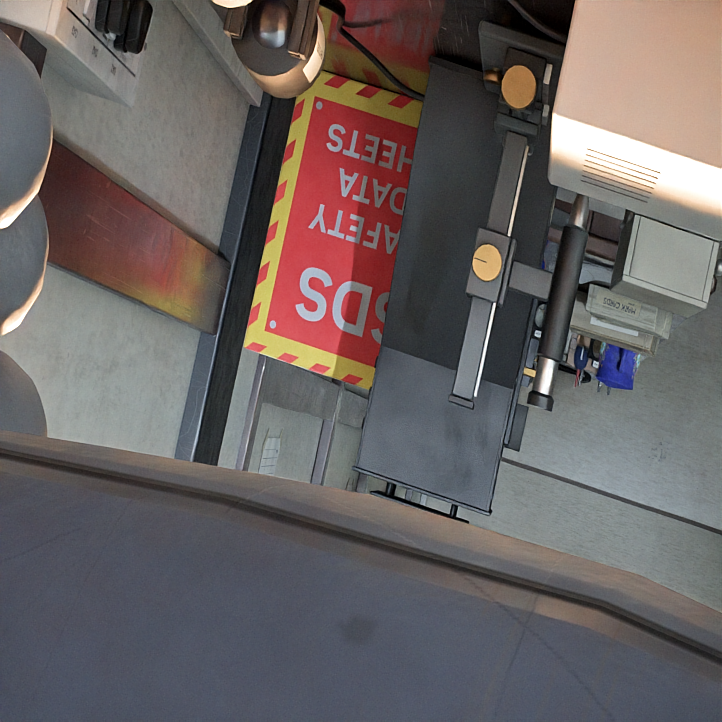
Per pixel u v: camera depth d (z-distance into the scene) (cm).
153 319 219.6
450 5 189.3
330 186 249.8
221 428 266.3
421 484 222.9
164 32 195.0
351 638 6.0
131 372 213.7
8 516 6.5
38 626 6.2
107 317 196.6
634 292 249.9
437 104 213.5
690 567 886.2
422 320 221.7
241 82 234.4
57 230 162.0
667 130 138.2
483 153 213.0
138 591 6.2
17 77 13.3
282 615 6.0
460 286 219.2
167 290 213.1
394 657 5.9
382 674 5.9
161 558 6.3
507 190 191.5
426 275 219.6
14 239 15.2
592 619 6.0
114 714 5.9
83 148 173.2
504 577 6.2
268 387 308.1
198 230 235.0
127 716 5.9
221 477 6.7
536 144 195.6
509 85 178.5
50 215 158.8
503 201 191.5
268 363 300.5
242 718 5.8
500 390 222.6
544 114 191.7
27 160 13.4
